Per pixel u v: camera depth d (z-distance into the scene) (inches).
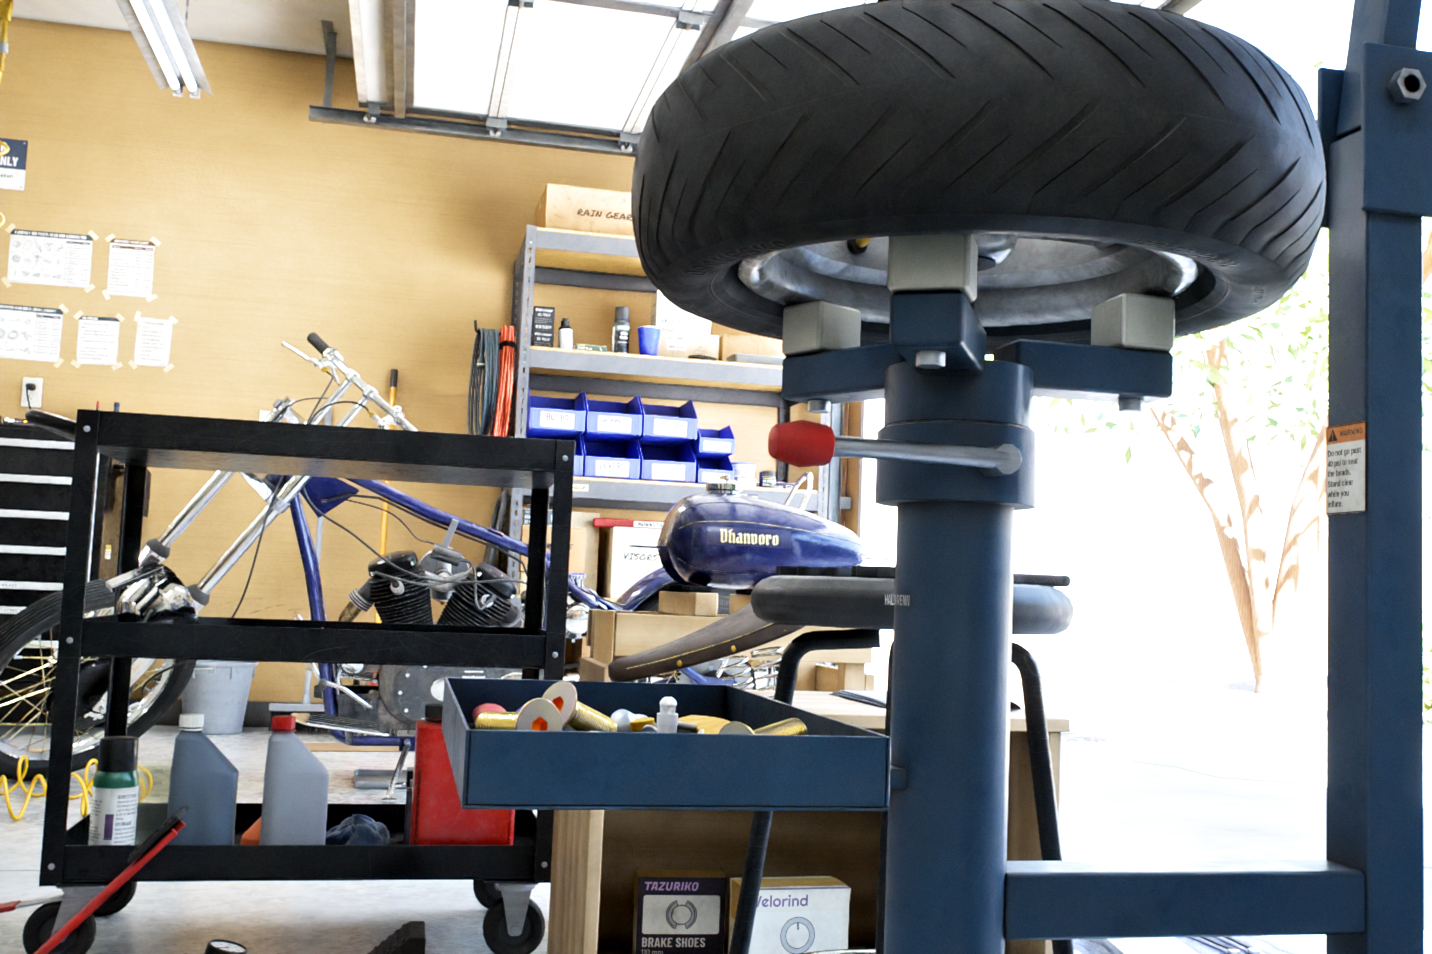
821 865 84.62
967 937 31.29
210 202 217.29
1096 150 26.00
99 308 212.41
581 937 67.35
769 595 55.08
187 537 212.87
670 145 30.01
